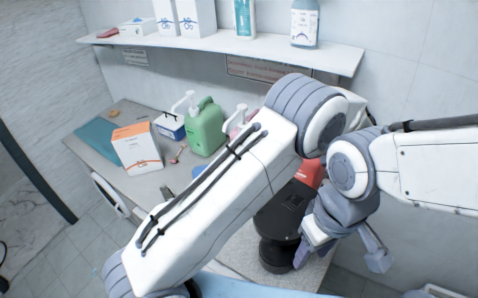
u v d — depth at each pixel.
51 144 1.607
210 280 0.397
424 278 1.142
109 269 0.271
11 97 1.225
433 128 0.135
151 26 1.010
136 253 0.265
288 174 0.292
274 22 0.812
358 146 0.197
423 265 1.089
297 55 0.647
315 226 0.288
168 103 1.519
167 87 1.419
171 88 1.403
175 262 0.237
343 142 0.210
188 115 1.118
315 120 0.246
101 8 1.302
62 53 1.458
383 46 0.652
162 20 0.883
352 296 1.399
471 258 0.859
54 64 1.434
